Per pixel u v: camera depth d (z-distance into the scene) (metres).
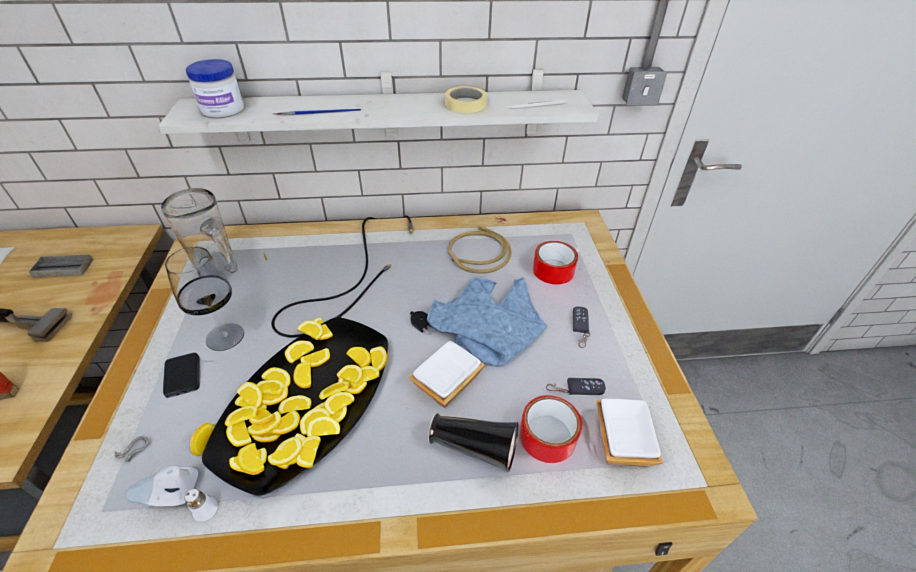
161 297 1.167
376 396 0.979
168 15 1.073
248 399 0.934
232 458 0.850
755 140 1.442
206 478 0.851
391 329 1.108
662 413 0.964
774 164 1.507
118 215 1.400
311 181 1.387
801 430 1.950
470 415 0.951
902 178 1.596
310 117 1.121
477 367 0.986
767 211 1.635
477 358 1.026
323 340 1.066
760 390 2.085
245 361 1.035
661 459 0.853
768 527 1.677
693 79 1.281
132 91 1.174
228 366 1.025
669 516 0.819
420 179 1.417
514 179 1.449
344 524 0.801
